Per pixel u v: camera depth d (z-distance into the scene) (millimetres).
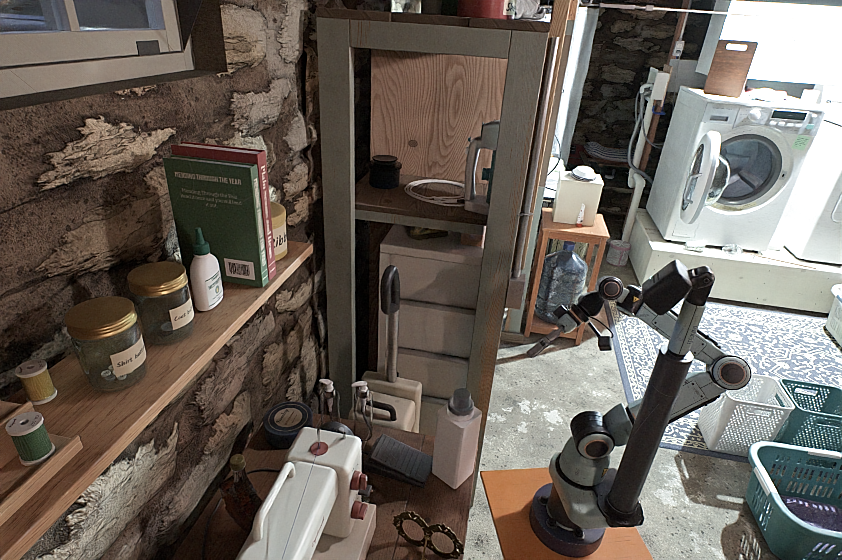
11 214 631
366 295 2449
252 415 1395
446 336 1746
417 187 1711
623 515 997
